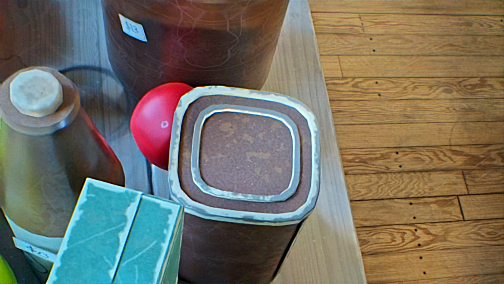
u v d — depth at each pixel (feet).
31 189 1.006
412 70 5.208
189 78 1.482
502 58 5.443
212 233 1.201
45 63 1.632
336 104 4.938
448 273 4.565
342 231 1.611
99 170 1.047
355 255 1.593
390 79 5.130
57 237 1.103
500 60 5.430
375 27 5.308
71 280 0.766
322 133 1.711
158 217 0.819
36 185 0.997
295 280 1.538
